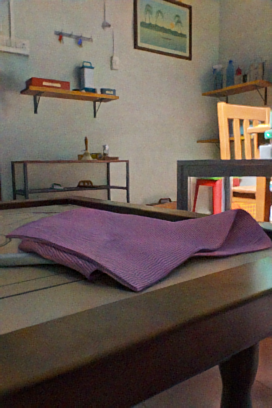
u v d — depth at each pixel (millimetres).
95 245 343
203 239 413
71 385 142
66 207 819
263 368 991
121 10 2670
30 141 2374
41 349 156
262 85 2820
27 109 2342
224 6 3191
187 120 3153
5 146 2285
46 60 2383
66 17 2432
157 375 171
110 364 153
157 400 864
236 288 228
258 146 1638
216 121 3363
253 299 214
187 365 183
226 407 387
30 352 153
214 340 194
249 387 378
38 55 2349
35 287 281
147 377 167
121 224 438
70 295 263
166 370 174
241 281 241
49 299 256
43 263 339
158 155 3005
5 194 2314
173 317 186
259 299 218
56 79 2435
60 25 2414
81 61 2526
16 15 2246
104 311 195
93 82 2504
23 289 277
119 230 421
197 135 3240
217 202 2976
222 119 1937
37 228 360
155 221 460
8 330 208
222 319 197
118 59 2657
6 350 155
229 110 1967
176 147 3110
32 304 247
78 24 2486
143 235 421
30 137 2371
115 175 2780
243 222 444
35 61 2342
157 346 169
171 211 604
